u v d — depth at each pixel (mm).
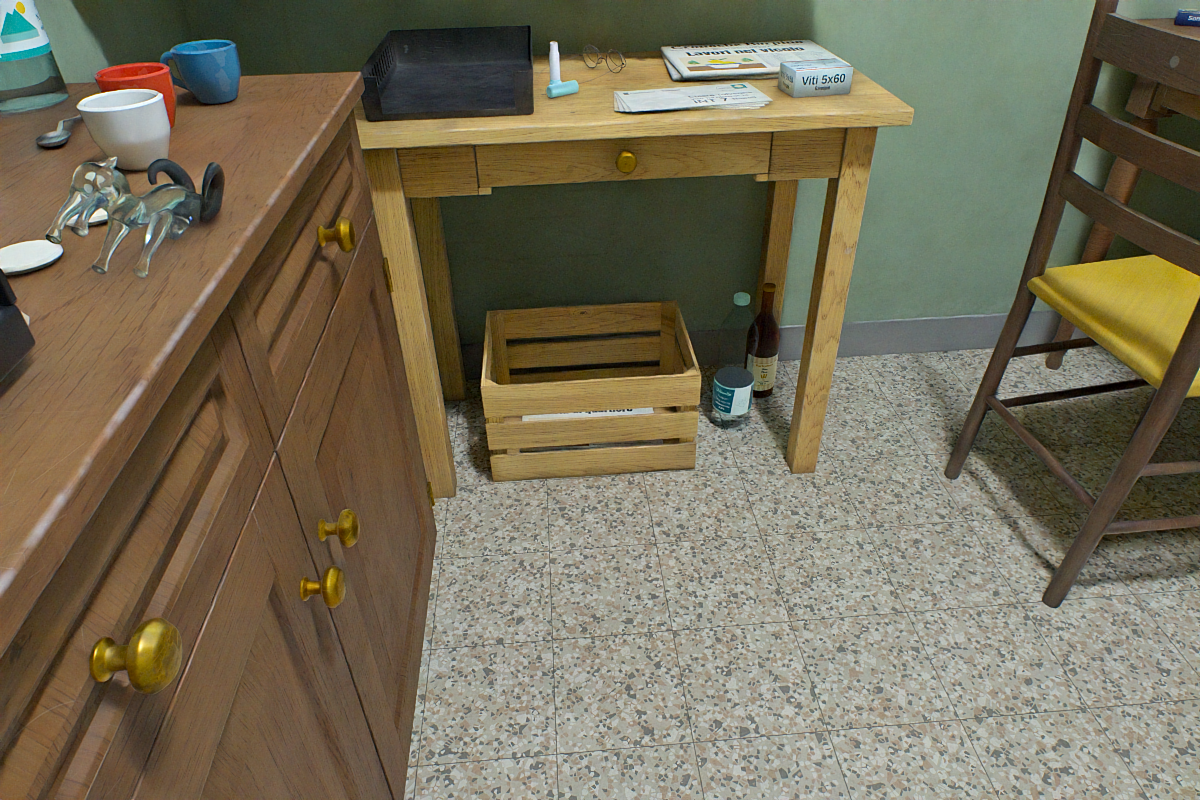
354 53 1488
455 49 1422
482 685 1228
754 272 1827
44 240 514
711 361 1950
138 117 613
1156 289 1280
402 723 978
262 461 574
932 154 1695
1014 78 1614
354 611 793
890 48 1560
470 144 1142
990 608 1330
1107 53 1093
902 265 1847
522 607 1352
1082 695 1193
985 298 1919
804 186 1714
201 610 465
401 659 1027
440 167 1198
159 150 640
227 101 807
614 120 1145
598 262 1780
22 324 390
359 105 1239
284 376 632
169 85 711
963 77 1605
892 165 1702
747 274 1828
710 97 1207
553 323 1741
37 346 418
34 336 426
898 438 1709
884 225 1783
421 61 1429
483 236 1722
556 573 1413
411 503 1128
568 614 1337
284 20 1446
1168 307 1231
